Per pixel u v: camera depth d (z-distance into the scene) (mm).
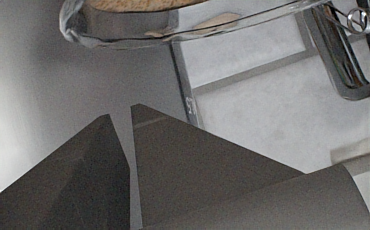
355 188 79
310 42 589
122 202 146
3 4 272
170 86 307
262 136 587
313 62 586
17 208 120
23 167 267
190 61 599
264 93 589
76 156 134
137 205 284
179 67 318
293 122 585
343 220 77
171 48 317
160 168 118
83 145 138
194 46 599
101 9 225
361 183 560
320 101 583
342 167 83
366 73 579
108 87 283
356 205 78
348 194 79
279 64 591
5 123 267
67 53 278
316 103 583
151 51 302
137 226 283
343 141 579
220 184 106
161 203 106
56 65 275
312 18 391
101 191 137
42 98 271
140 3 234
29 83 271
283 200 80
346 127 579
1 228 115
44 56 274
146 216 104
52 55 275
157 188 111
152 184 113
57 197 120
